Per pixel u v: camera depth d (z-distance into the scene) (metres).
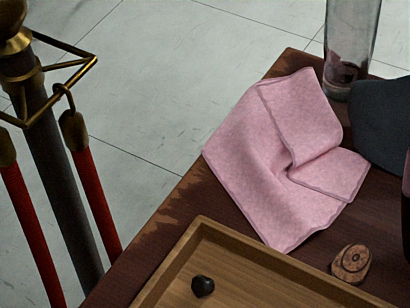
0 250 1.665
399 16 2.110
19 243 1.674
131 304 0.599
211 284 0.617
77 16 2.216
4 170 0.782
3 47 0.705
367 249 0.649
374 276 0.638
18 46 0.708
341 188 0.701
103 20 2.195
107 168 1.806
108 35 2.147
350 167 0.717
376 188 0.701
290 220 0.666
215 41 2.097
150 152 1.831
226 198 0.705
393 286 0.630
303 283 0.625
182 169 1.787
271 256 0.623
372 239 0.663
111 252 0.932
